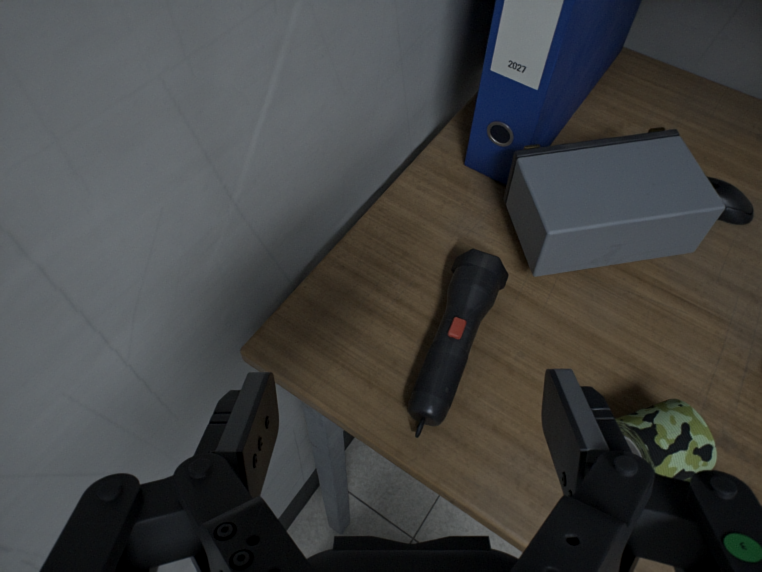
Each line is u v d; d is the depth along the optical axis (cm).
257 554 11.2
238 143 42.9
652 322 54.3
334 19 45.4
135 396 47.8
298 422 86.7
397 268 56.9
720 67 72.4
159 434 54.1
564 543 11.2
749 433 48.8
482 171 63.5
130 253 39.1
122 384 45.5
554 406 16.8
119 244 37.8
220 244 47.3
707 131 68.4
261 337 52.5
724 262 58.2
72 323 37.7
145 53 32.3
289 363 51.2
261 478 16.4
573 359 52.0
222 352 56.5
